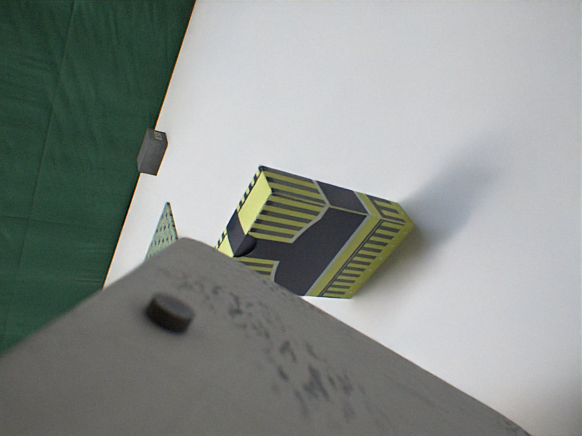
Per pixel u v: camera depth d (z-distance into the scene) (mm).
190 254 63
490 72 202
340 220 201
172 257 56
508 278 177
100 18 664
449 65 223
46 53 657
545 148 174
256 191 185
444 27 231
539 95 180
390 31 268
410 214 228
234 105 470
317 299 284
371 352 69
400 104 249
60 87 700
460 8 224
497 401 173
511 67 193
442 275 204
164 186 660
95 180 806
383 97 263
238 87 469
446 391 74
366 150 268
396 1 268
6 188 760
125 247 823
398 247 231
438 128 222
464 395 80
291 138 350
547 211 169
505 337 174
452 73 221
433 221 214
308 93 340
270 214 183
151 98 754
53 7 635
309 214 191
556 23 179
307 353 50
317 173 309
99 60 690
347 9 313
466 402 75
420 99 236
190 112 609
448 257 203
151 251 643
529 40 188
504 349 174
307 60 350
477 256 191
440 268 206
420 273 216
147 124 791
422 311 211
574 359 152
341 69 306
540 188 173
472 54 212
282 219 187
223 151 475
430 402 61
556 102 173
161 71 739
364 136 272
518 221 178
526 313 169
